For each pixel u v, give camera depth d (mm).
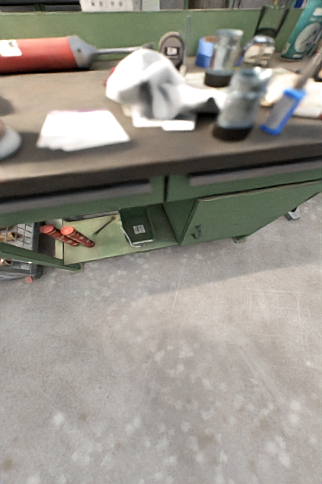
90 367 751
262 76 210
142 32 424
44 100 335
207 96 238
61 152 249
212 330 830
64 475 595
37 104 326
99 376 735
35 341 798
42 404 687
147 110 273
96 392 708
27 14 365
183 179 330
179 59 409
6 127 244
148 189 294
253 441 642
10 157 241
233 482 591
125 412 678
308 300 908
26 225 943
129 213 889
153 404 691
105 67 436
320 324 849
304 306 892
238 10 421
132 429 654
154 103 269
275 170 318
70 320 846
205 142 266
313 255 1046
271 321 854
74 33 403
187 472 601
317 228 1151
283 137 276
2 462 608
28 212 331
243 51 374
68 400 694
